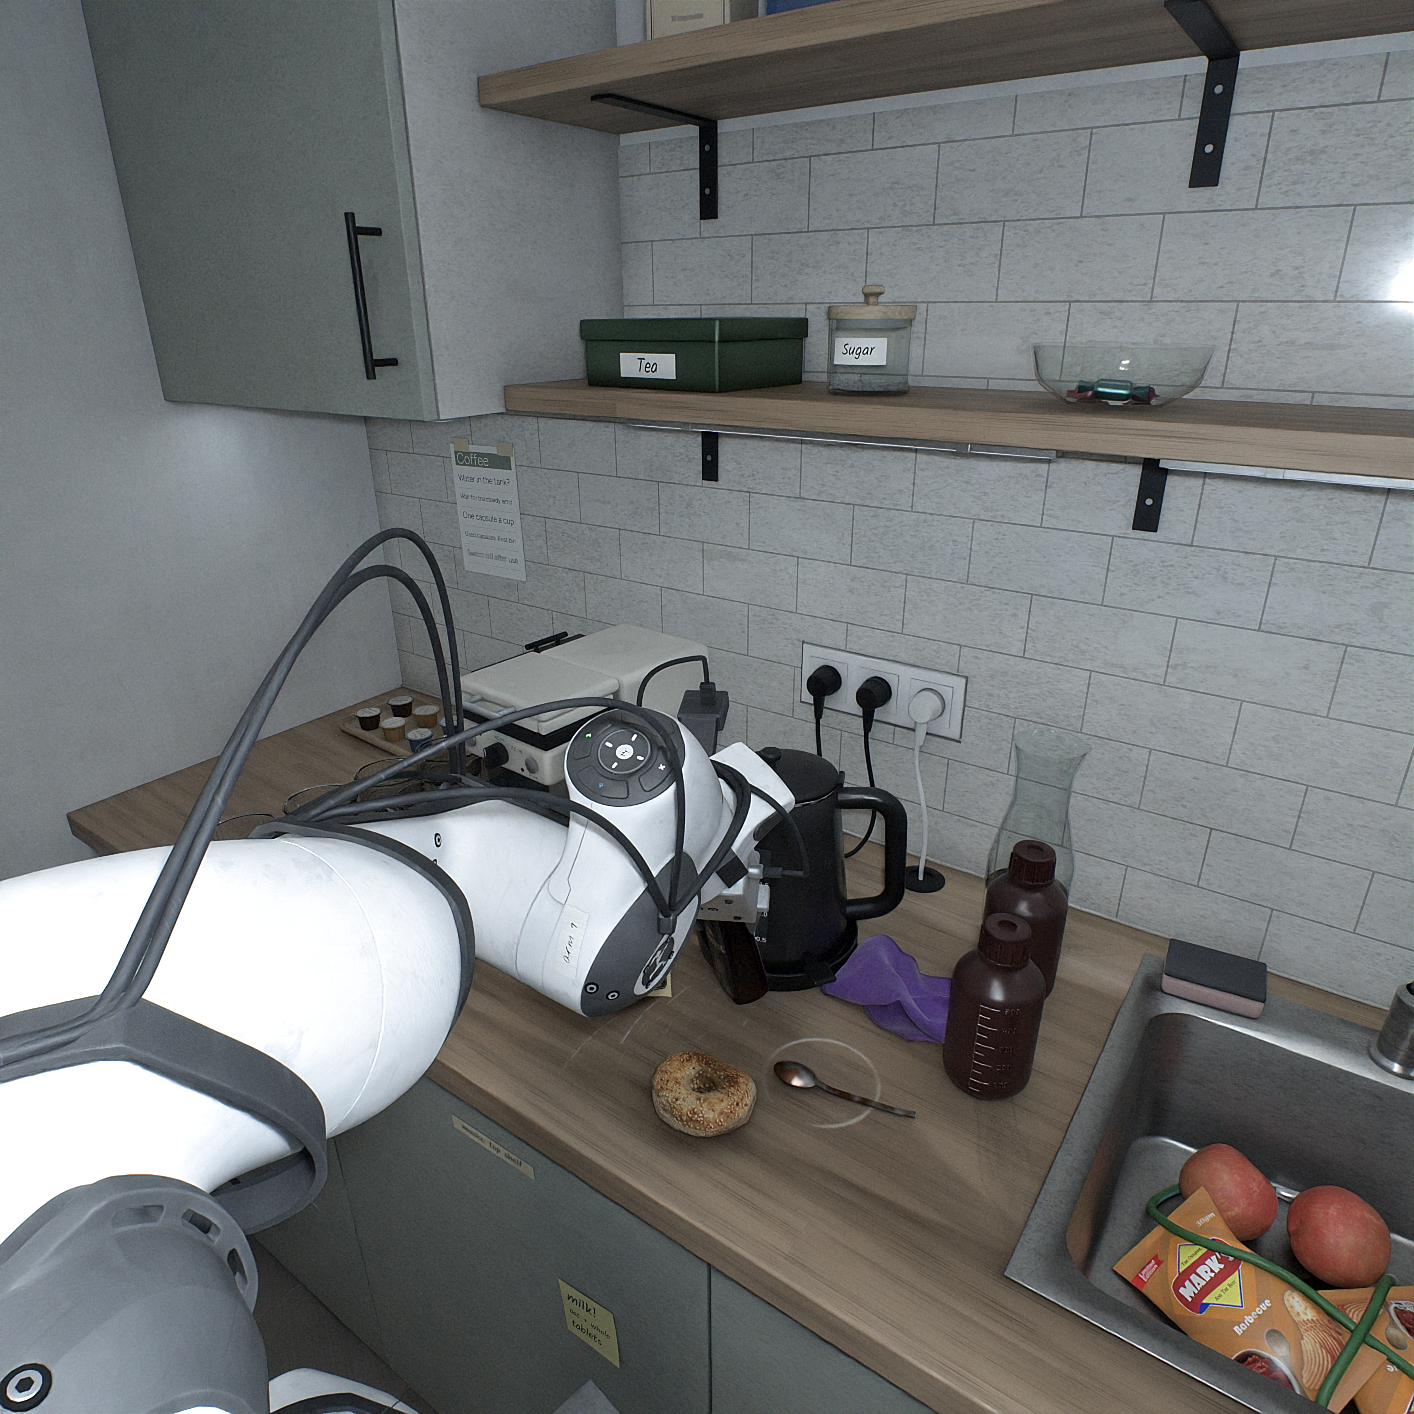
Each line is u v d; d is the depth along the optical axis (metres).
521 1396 1.122
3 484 1.202
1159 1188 0.941
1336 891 0.945
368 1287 1.320
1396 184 0.741
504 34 0.978
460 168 0.973
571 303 1.145
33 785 1.312
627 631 1.247
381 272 0.976
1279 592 0.888
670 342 0.965
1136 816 1.043
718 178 1.084
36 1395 0.163
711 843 0.606
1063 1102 0.846
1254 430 0.666
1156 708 0.992
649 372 0.995
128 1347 0.178
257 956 0.269
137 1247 0.198
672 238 1.145
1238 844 0.987
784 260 1.070
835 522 1.144
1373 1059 0.880
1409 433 0.632
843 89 0.911
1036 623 1.038
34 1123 0.218
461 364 1.032
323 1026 0.283
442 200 0.965
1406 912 0.912
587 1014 0.541
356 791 0.380
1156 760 1.010
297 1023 0.274
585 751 0.534
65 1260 0.187
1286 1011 0.947
